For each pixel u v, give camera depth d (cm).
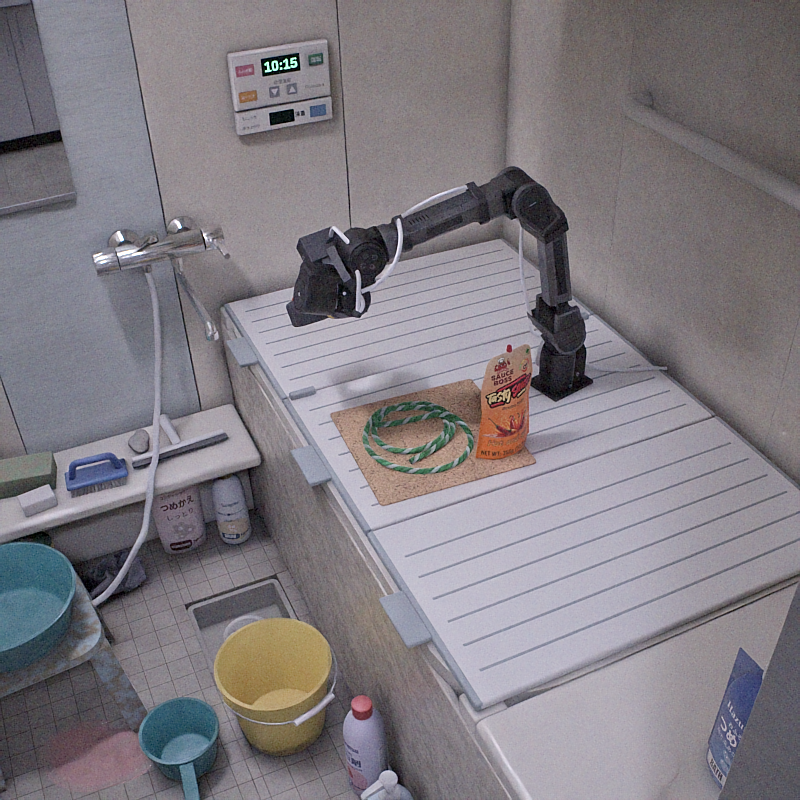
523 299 200.7
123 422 210.6
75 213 178.2
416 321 194.4
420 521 148.4
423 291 203.9
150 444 207.8
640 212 173.3
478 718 121.8
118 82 167.3
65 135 168.8
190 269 195.9
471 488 154.2
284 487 192.6
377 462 159.2
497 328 191.8
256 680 188.7
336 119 190.1
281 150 189.0
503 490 153.7
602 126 175.7
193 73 172.3
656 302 177.3
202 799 174.0
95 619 175.8
